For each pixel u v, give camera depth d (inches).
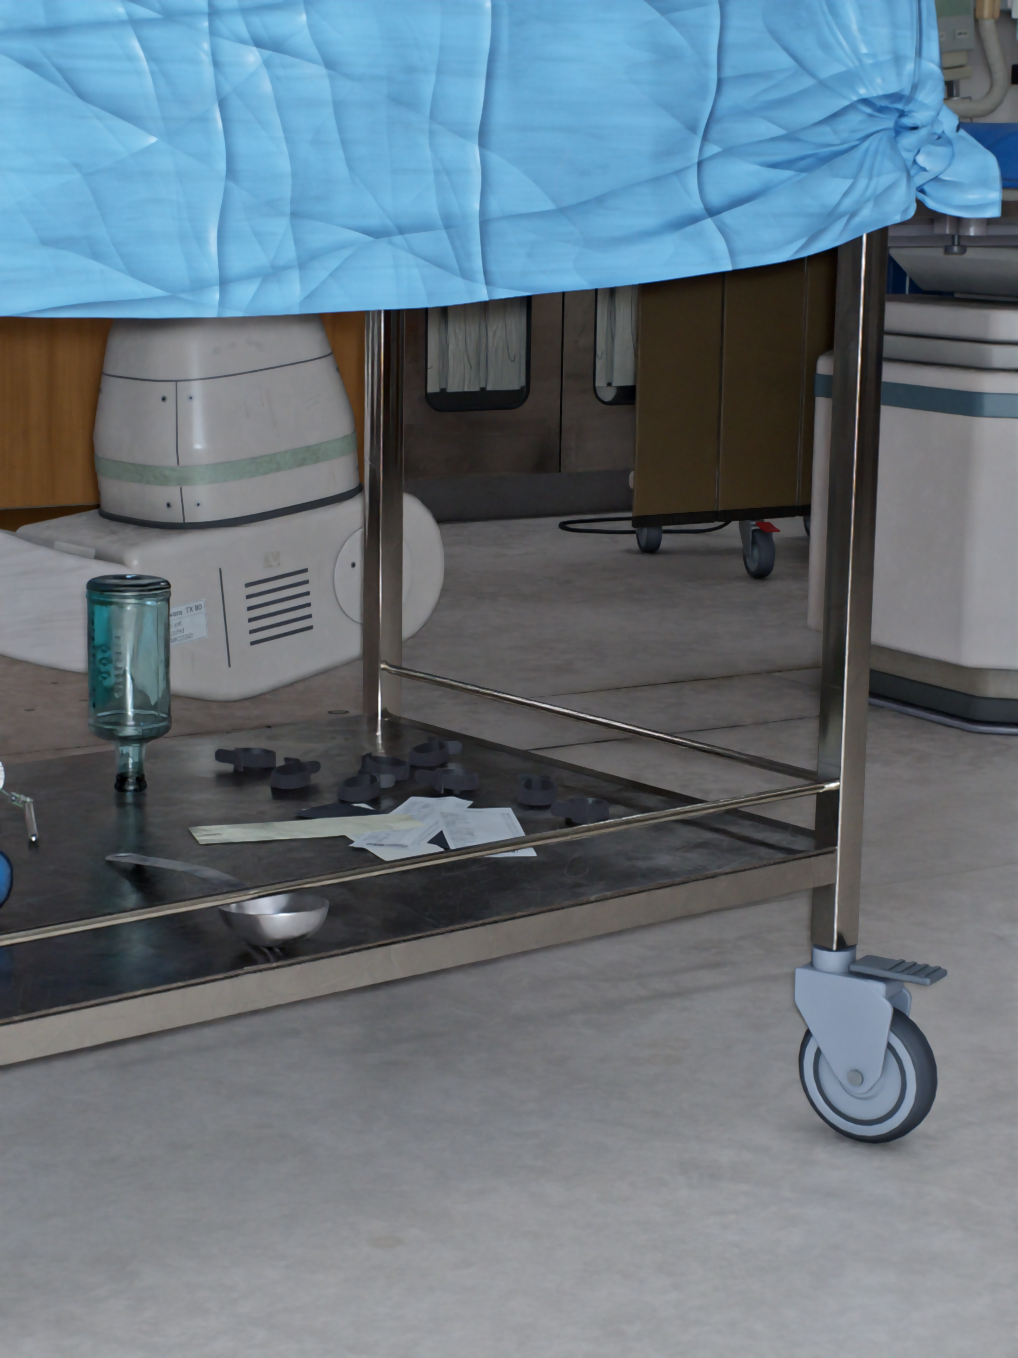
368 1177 88.25
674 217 80.54
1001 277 160.45
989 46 195.46
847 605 88.92
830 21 83.37
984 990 109.45
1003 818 138.41
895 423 160.70
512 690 169.52
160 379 132.20
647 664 179.08
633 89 78.01
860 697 89.92
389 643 109.52
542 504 253.37
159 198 69.04
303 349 135.26
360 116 72.25
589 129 77.51
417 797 96.14
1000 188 86.42
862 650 89.62
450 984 108.98
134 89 68.02
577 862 87.81
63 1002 72.47
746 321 171.47
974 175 86.13
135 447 133.38
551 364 248.50
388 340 107.09
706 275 169.22
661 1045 101.92
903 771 148.75
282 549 135.05
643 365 167.83
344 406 137.39
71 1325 76.81
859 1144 92.01
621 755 151.51
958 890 124.49
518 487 251.63
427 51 73.20
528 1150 90.90
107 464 135.51
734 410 172.16
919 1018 105.71
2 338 219.94
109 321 224.64
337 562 137.40
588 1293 79.54
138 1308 78.00
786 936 116.58
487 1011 105.61
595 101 77.42
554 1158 90.21
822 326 174.78
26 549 125.10
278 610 135.46
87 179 67.27
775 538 240.38
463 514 248.92
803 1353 75.81
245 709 162.30
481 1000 106.98
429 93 73.79
